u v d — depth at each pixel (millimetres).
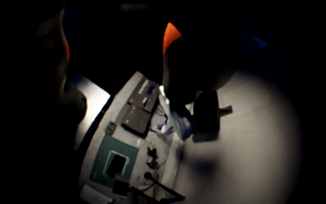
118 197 281
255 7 381
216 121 420
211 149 461
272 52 323
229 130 437
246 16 746
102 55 908
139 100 630
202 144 536
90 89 478
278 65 274
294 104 150
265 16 331
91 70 1098
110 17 1621
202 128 471
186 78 149
